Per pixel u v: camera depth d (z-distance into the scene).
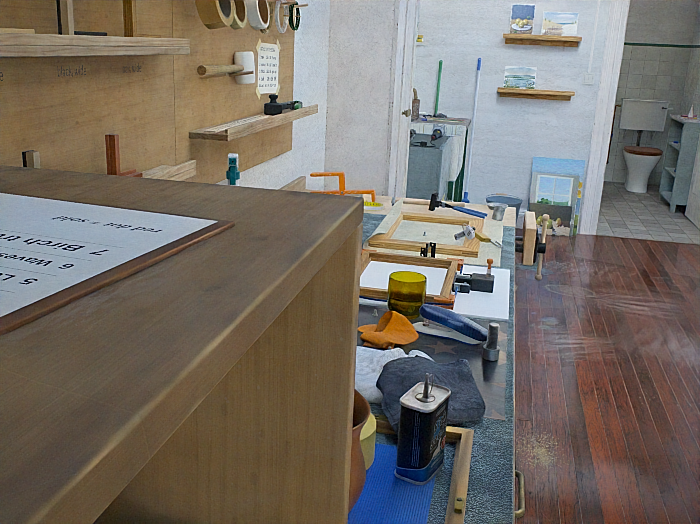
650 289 4.550
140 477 0.595
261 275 0.328
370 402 1.139
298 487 0.564
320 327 0.523
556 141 5.724
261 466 0.566
